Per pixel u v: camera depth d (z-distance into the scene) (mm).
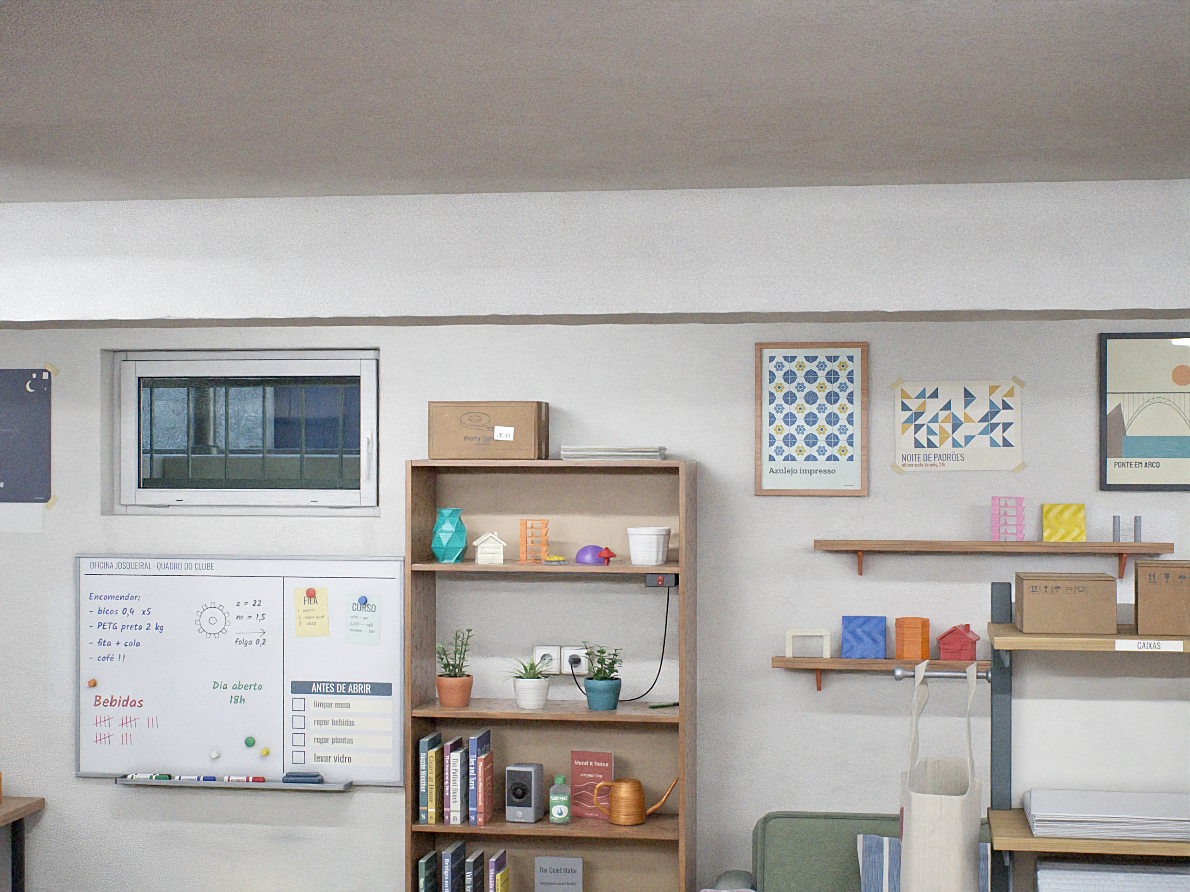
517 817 5699
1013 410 5703
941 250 3425
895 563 5761
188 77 2427
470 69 2374
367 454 6097
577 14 2068
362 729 6002
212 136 2896
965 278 3418
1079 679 2956
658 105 2626
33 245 3694
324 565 6021
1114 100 2586
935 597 5743
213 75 2414
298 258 3612
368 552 6017
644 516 5851
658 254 3504
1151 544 5499
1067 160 3136
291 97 2567
